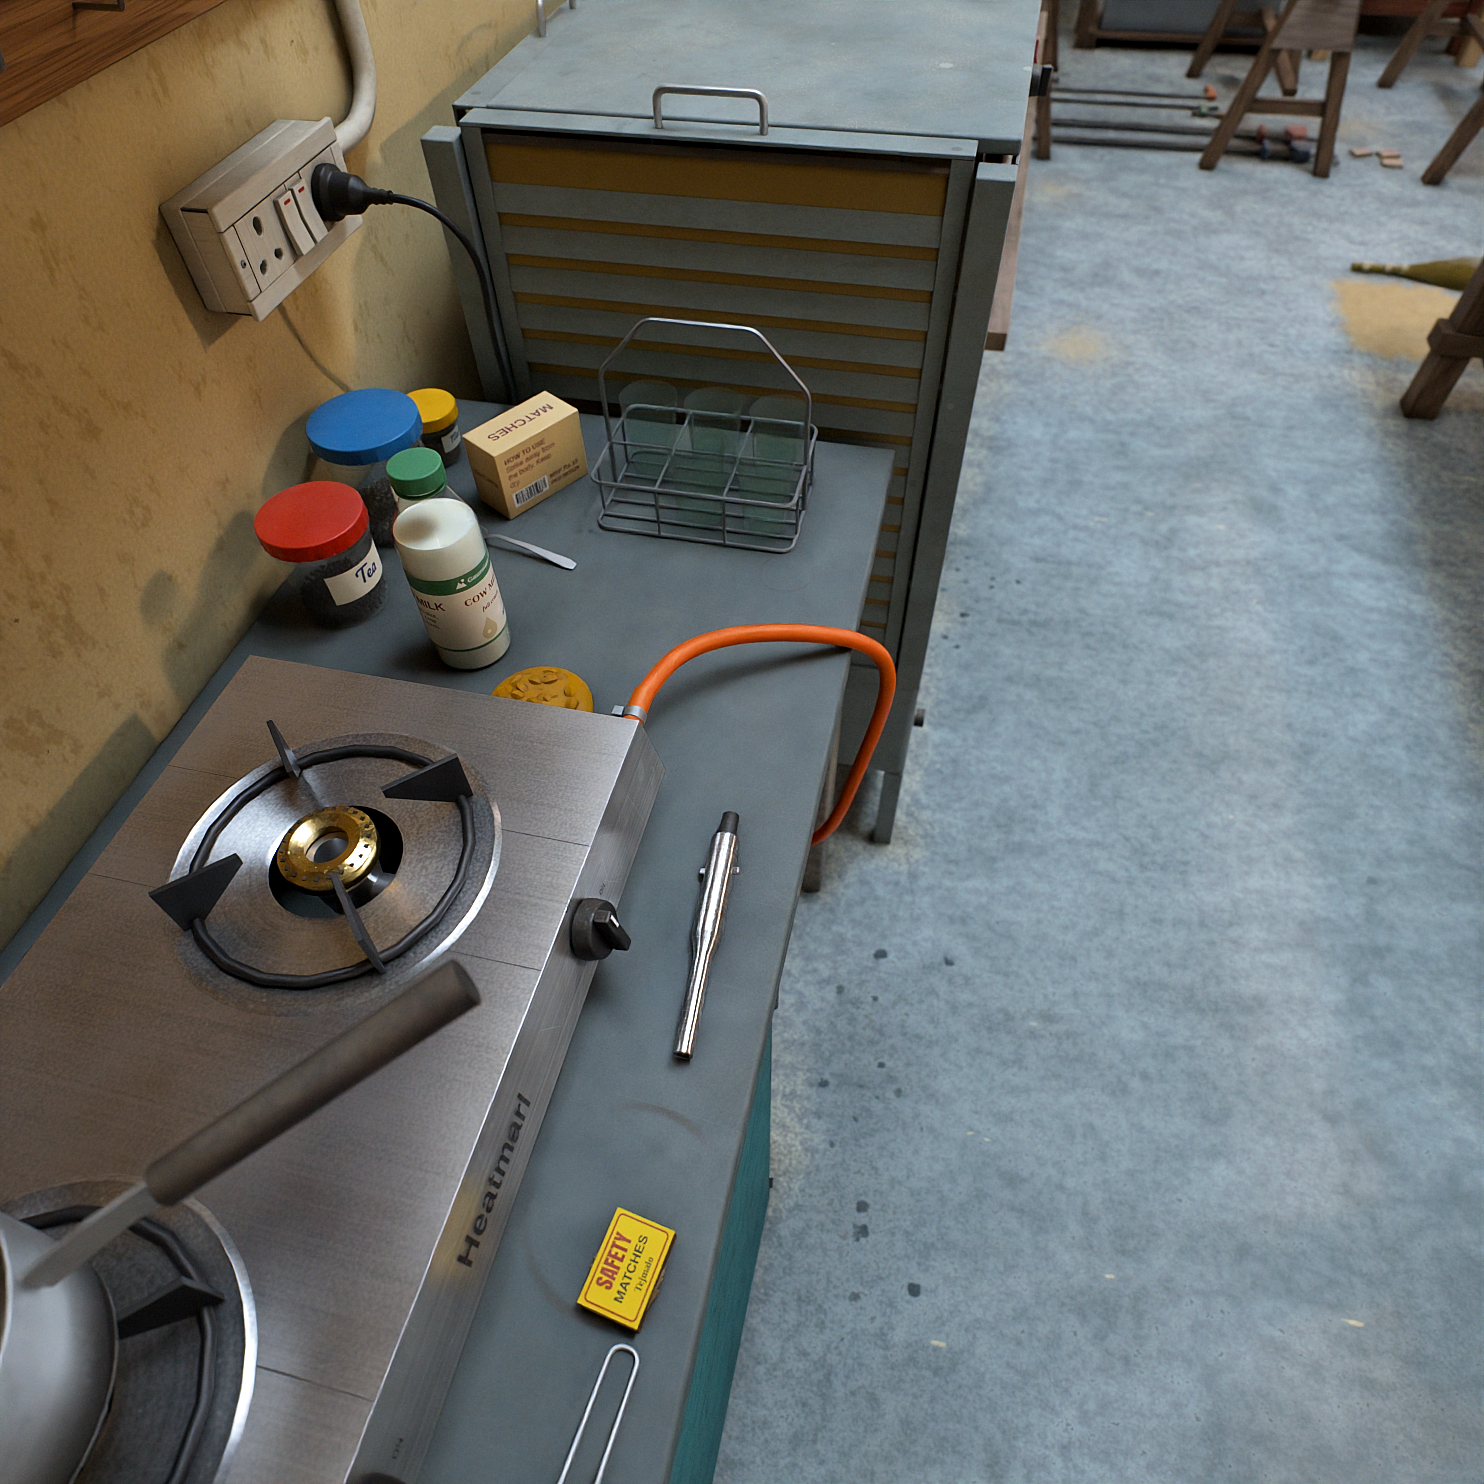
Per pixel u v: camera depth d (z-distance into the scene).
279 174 0.760
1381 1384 1.172
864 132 0.872
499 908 0.601
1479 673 1.875
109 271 0.683
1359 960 1.513
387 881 0.637
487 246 0.999
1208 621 1.980
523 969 0.575
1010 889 1.605
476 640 0.815
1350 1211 1.291
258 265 0.755
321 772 0.670
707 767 0.772
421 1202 0.496
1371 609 1.990
